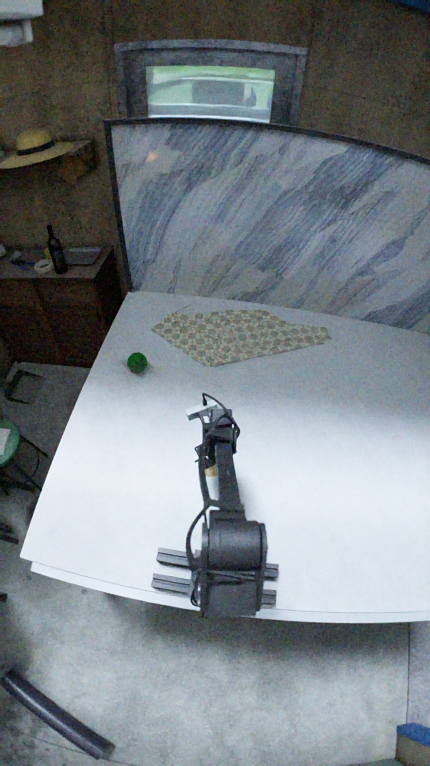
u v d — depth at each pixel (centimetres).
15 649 137.6
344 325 155.4
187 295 163.4
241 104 127.0
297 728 121.8
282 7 82.5
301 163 104.0
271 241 133.3
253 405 127.2
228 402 127.6
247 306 159.9
